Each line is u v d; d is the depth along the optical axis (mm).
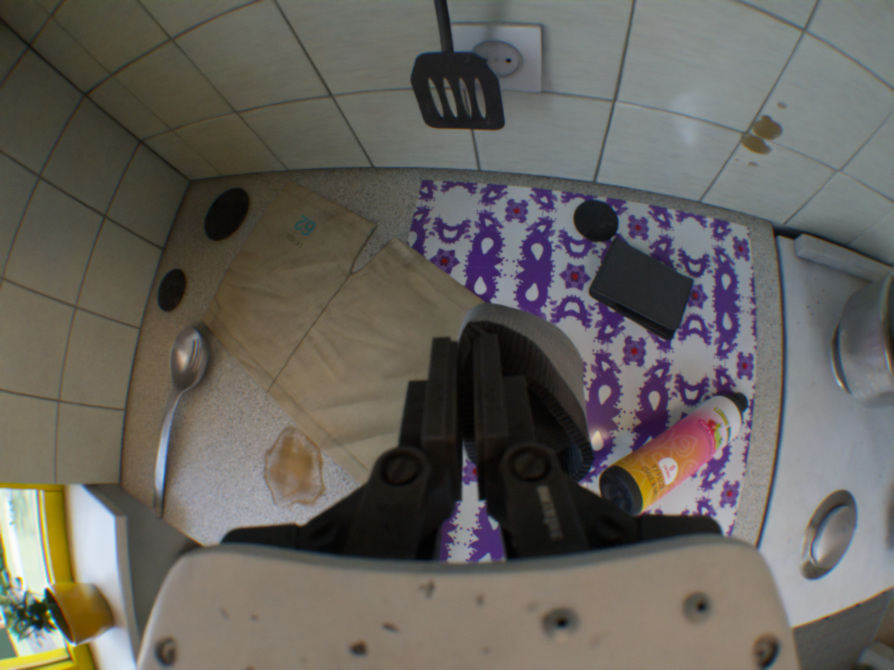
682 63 235
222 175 578
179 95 359
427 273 461
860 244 332
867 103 147
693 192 408
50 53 205
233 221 541
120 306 490
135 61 281
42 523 338
